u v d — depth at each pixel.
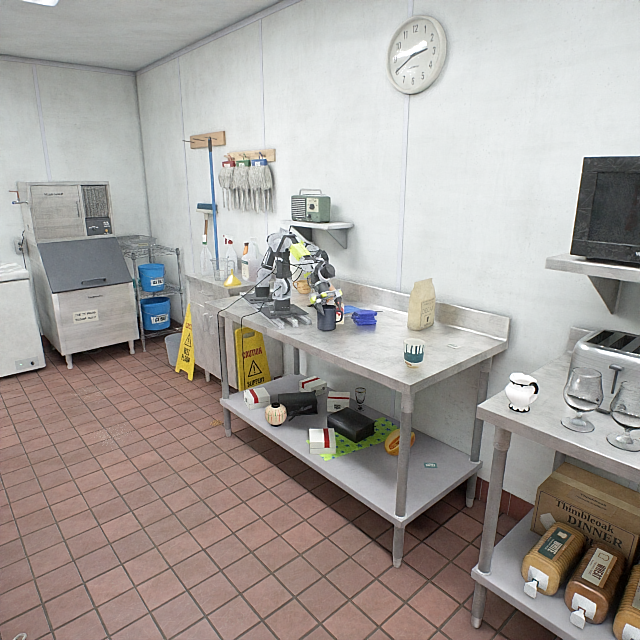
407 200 2.303
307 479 2.480
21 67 3.833
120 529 2.110
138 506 2.263
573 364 1.388
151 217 4.803
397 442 2.257
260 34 2.908
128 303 4.094
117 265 4.046
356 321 2.235
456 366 1.764
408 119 2.205
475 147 1.977
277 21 2.769
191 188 4.008
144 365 4.012
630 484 1.752
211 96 3.486
